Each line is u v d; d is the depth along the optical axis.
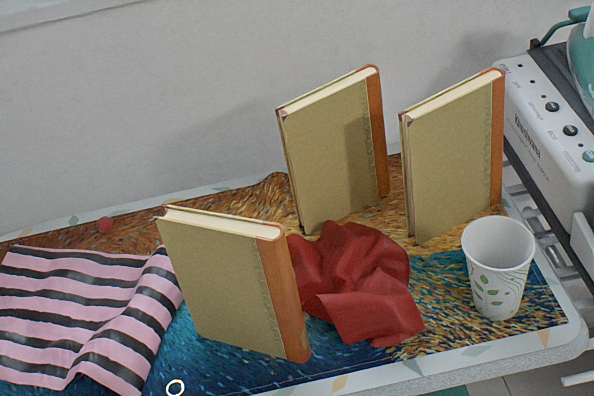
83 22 1.073
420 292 0.921
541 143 0.947
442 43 1.183
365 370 0.851
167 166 1.253
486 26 1.175
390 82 1.214
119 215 1.122
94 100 1.155
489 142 0.938
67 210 1.280
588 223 0.884
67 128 1.179
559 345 0.835
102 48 1.103
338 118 0.942
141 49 1.113
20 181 1.228
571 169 0.888
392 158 1.119
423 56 1.192
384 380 0.838
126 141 1.210
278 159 1.278
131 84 1.147
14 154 1.194
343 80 0.939
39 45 1.085
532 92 1.005
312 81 1.191
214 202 1.109
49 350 0.938
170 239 0.812
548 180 0.950
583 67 0.968
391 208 1.040
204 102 1.186
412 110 0.870
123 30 1.090
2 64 1.095
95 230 1.106
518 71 1.046
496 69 0.901
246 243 0.762
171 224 0.793
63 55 1.101
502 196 1.023
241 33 1.121
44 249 1.087
